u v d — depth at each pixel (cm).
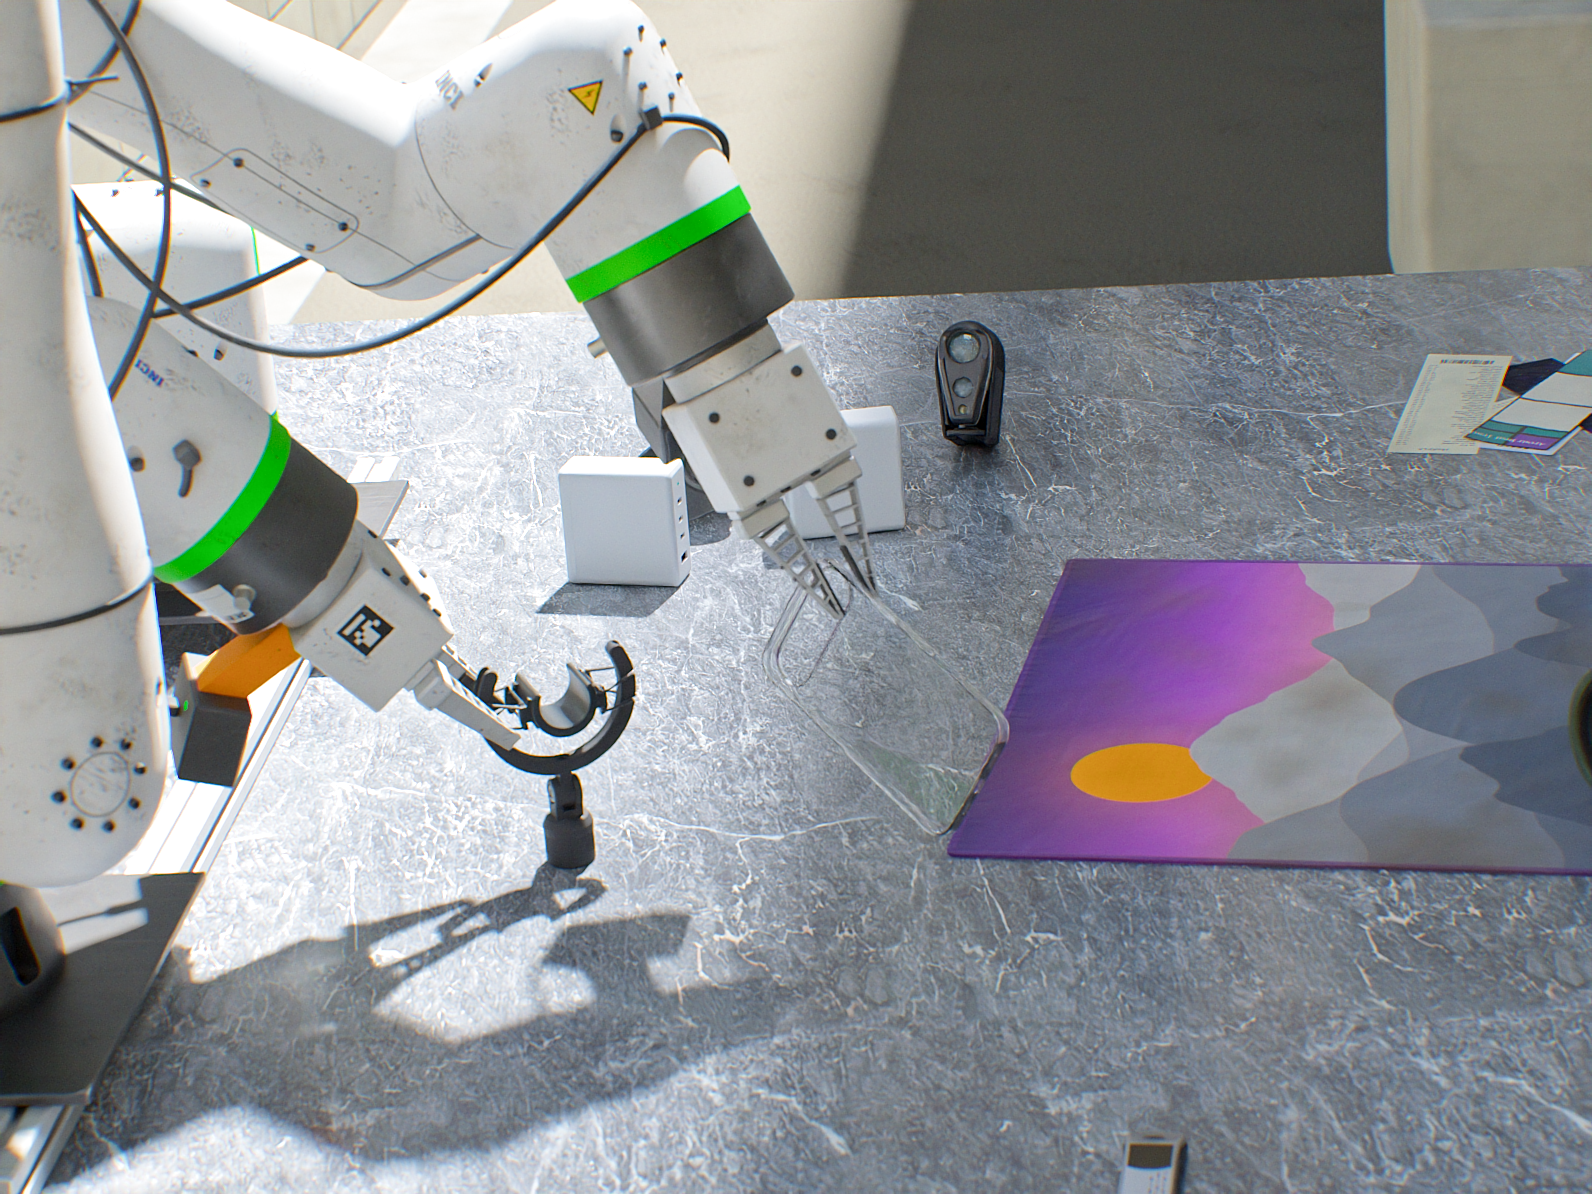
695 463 198.8
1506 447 264.7
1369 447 267.0
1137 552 250.7
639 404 205.4
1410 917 197.5
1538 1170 172.6
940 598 245.4
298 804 221.7
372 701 201.3
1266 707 224.3
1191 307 301.4
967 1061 186.3
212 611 198.0
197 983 200.5
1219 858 205.3
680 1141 180.8
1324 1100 180.1
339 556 198.8
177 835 211.4
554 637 243.9
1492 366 281.7
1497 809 208.6
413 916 206.3
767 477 194.9
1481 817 207.8
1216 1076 183.0
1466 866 202.2
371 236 197.1
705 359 194.5
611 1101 185.0
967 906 202.5
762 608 246.0
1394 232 572.6
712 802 217.7
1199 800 212.6
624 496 249.0
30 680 167.2
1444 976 191.1
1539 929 195.2
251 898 210.0
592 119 190.7
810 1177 176.7
